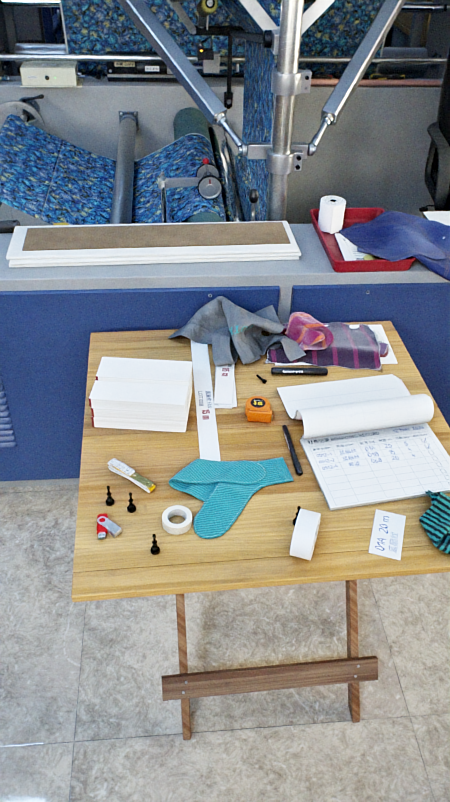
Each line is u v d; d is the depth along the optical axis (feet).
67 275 5.569
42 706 5.397
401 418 4.667
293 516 4.150
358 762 5.135
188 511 4.079
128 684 5.558
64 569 6.412
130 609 6.099
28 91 9.802
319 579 3.828
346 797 4.944
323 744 5.231
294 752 5.179
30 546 6.608
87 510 4.140
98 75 10.117
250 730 5.298
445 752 5.210
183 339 5.594
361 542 4.010
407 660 5.792
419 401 4.707
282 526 4.087
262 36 6.458
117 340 5.552
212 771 5.056
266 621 6.044
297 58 5.612
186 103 10.096
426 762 5.149
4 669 5.627
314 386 5.124
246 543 3.980
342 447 4.601
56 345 5.878
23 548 6.587
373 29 6.757
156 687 5.545
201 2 7.686
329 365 5.357
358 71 6.575
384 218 6.306
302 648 5.851
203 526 4.049
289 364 5.349
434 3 10.301
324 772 5.073
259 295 5.741
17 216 10.960
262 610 6.130
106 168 8.741
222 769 5.069
